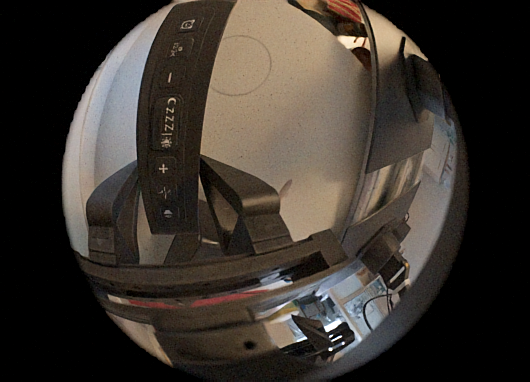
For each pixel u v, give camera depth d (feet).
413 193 1.391
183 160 0.338
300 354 0.455
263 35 0.416
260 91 0.535
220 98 0.503
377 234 1.320
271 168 0.719
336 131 0.735
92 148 0.334
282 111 0.602
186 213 0.410
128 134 0.429
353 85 0.629
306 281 0.170
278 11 0.358
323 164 0.811
